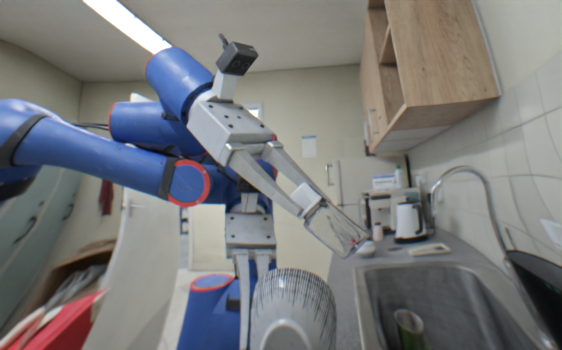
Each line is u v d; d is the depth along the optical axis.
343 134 3.414
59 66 3.556
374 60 1.762
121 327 2.377
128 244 2.368
